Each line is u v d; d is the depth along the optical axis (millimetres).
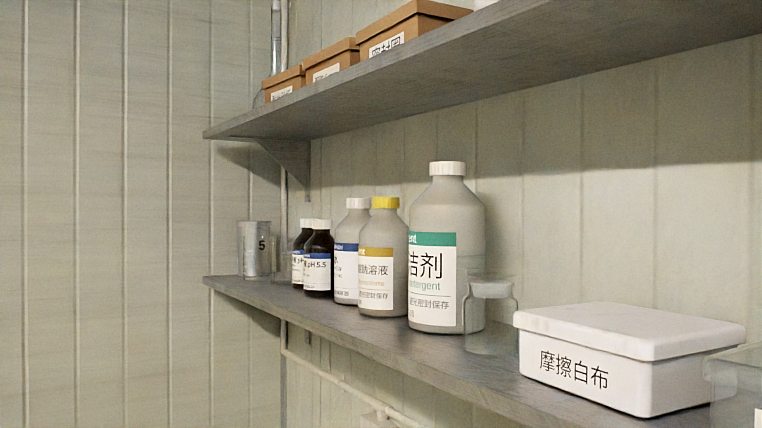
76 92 1236
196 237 1370
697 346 443
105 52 1263
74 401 1239
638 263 621
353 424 1173
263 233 1330
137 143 1300
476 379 529
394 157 1038
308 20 1358
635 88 624
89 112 1249
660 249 599
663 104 596
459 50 576
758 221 517
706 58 557
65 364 1230
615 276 646
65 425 1230
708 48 555
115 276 1279
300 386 1403
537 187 746
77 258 1240
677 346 431
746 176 527
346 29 1195
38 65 1197
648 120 611
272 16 1462
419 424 953
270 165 1464
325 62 898
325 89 773
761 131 515
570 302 700
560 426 430
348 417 1191
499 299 807
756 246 519
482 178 837
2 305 1169
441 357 607
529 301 758
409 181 998
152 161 1317
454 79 705
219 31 1393
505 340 687
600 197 663
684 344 435
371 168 1108
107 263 1271
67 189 1228
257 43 1442
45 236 1208
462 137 875
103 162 1264
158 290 1327
